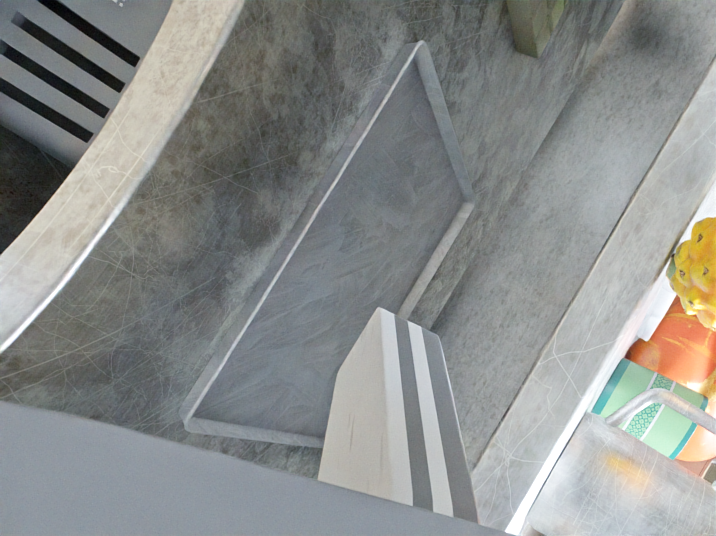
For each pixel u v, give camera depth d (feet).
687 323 2.450
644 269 1.091
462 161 2.510
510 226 3.636
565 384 1.073
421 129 2.162
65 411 1.431
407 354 0.321
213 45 1.310
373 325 0.343
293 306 2.002
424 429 0.272
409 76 1.929
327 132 1.727
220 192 1.483
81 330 1.350
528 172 3.674
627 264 1.094
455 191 2.711
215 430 1.915
